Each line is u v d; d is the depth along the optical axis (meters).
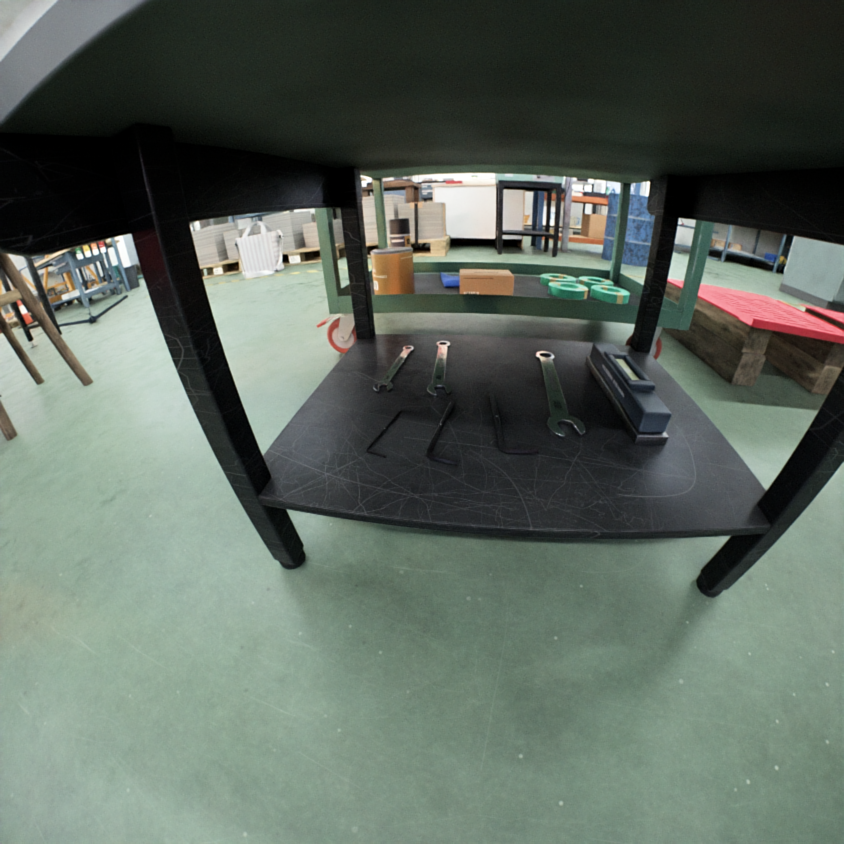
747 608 0.242
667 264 0.415
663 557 0.322
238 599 0.316
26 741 0.142
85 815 0.115
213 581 0.332
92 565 0.328
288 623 0.296
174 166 0.150
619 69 0.104
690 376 0.691
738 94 0.093
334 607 0.313
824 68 0.053
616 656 0.242
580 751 0.180
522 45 0.097
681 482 0.257
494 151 0.354
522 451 0.308
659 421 0.294
